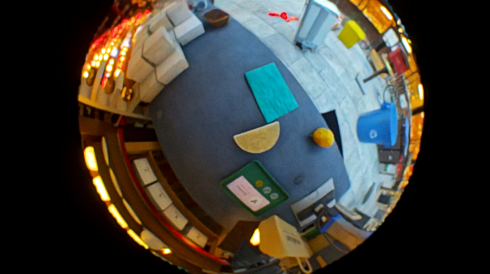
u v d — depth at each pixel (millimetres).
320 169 305
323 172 302
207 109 346
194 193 286
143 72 271
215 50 391
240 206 264
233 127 336
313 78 1347
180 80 367
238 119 340
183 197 459
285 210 274
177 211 276
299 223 245
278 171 309
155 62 291
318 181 296
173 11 275
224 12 385
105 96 140
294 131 333
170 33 356
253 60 380
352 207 836
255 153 321
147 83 302
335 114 438
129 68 207
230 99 352
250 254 57
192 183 295
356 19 1488
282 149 323
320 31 915
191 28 352
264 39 1466
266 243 136
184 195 464
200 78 367
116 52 238
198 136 329
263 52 388
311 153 318
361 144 1148
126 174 135
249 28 1523
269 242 136
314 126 336
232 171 309
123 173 122
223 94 355
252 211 272
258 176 303
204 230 265
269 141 300
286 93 353
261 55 385
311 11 716
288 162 314
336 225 94
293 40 1397
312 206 256
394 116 506
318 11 666
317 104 1278
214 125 336
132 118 1218
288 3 1790
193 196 283
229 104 349
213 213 269
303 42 1215
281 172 308
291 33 1513
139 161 275
